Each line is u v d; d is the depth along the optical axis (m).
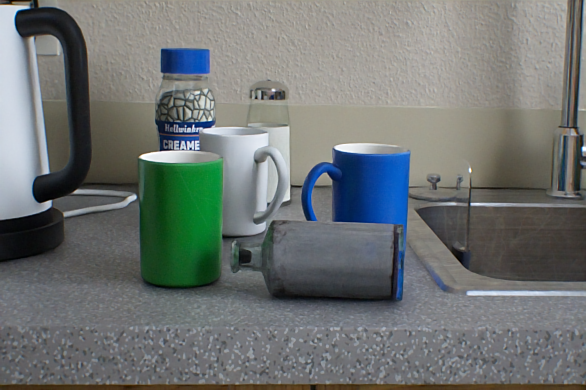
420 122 1.362
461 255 1.197
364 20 1.344
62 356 0.743
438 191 1.287
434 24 1.351
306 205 0.923
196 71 1.203
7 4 0.933
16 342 0.740
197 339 0.748
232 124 1.347
